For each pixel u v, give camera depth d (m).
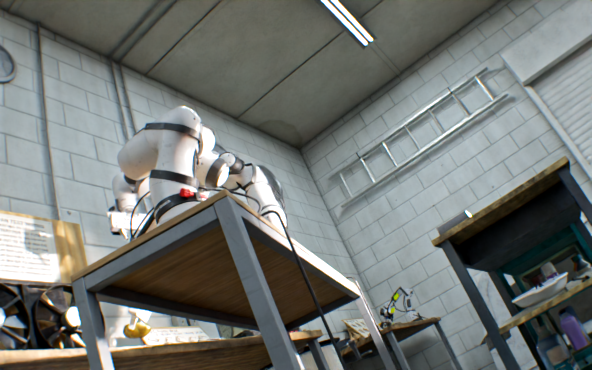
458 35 4.882
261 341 1.853
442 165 4.723
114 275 0.865
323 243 4.720
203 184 1.506
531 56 4.216
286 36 4.031
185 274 1.074
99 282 0.868
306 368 2.584
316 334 2.216
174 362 1.568
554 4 4.352
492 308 4.050
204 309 1.334
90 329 0.837
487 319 1.416
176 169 1.099
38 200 2.202
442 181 4.695
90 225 2.407
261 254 1.151
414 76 5.081
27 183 2.199
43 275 1.843
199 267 1.071
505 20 4.617
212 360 1.772
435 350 4.390
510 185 4.313
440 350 4.364
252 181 1.954
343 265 4.803
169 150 1.109
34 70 2.684
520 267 2.294
